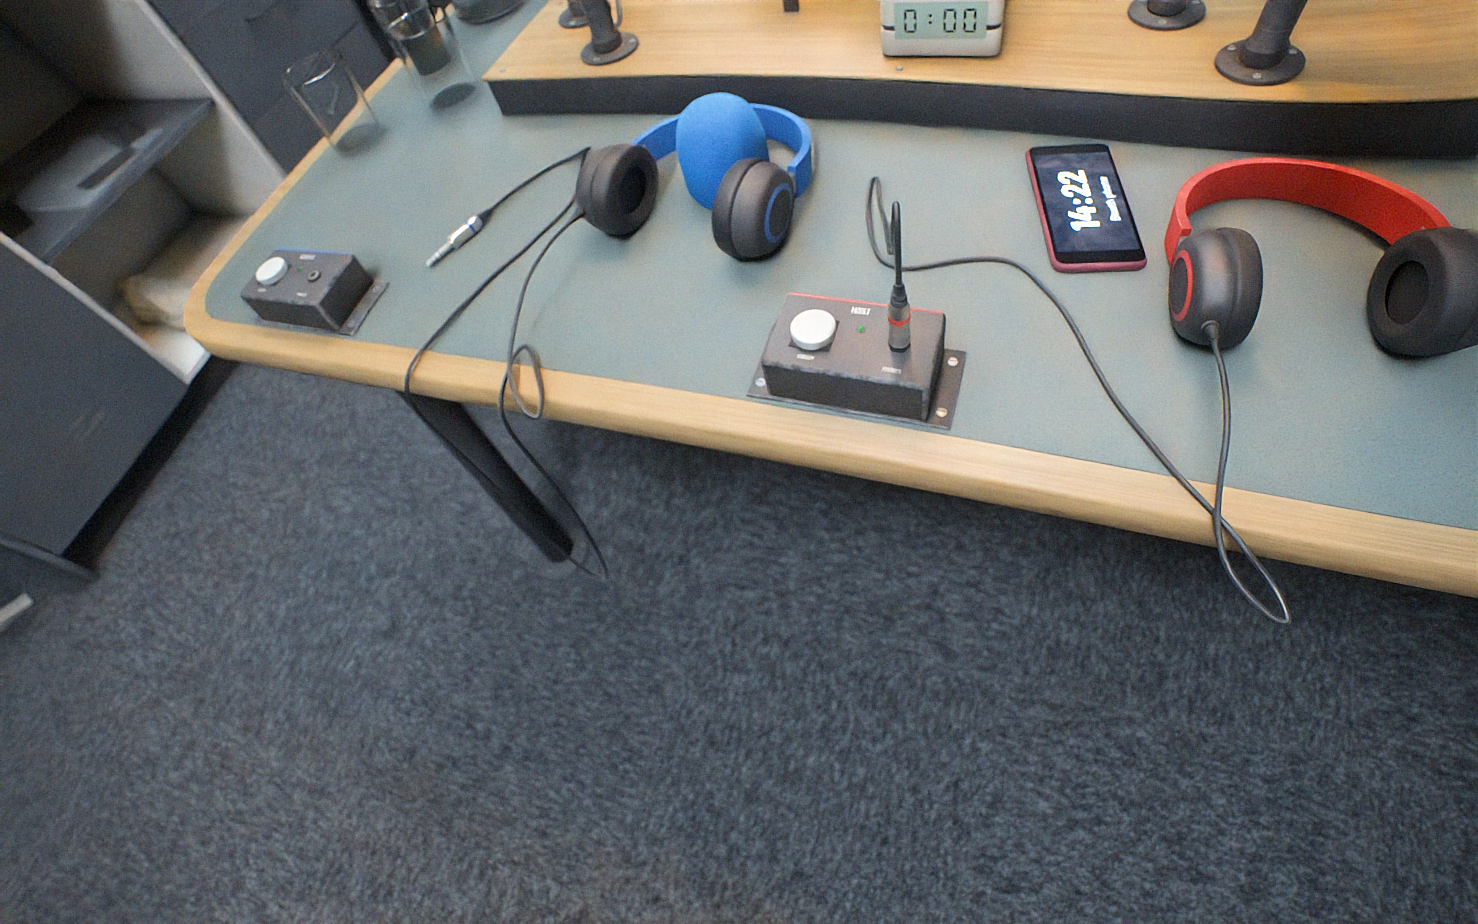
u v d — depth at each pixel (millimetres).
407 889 1100
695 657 1215
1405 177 520
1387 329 438
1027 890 945
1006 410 484
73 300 1426
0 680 1475
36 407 1403
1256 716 992
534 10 944
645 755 1146
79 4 1507
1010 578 1177
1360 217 496
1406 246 424
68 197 1504
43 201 1517
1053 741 1037
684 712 1171
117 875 1199
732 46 695
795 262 591
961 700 1096
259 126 1718
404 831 1150
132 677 1411
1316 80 522
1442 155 519
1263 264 504
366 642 1348
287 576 1465
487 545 1406
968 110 624
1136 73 565
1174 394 465
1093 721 1039
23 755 1365
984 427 481
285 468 1625
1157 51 575
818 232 604
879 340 481
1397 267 455
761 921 991
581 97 751
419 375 612
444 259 686
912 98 633
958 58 618
